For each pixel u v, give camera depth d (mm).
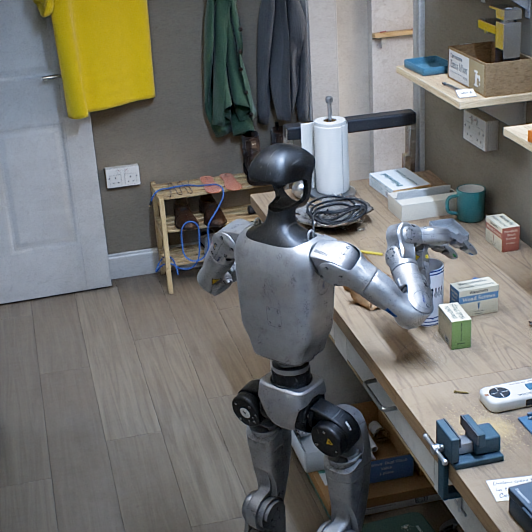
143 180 4789
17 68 4355
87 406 3866
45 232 4646
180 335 4350
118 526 3204
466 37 3042
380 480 3229
